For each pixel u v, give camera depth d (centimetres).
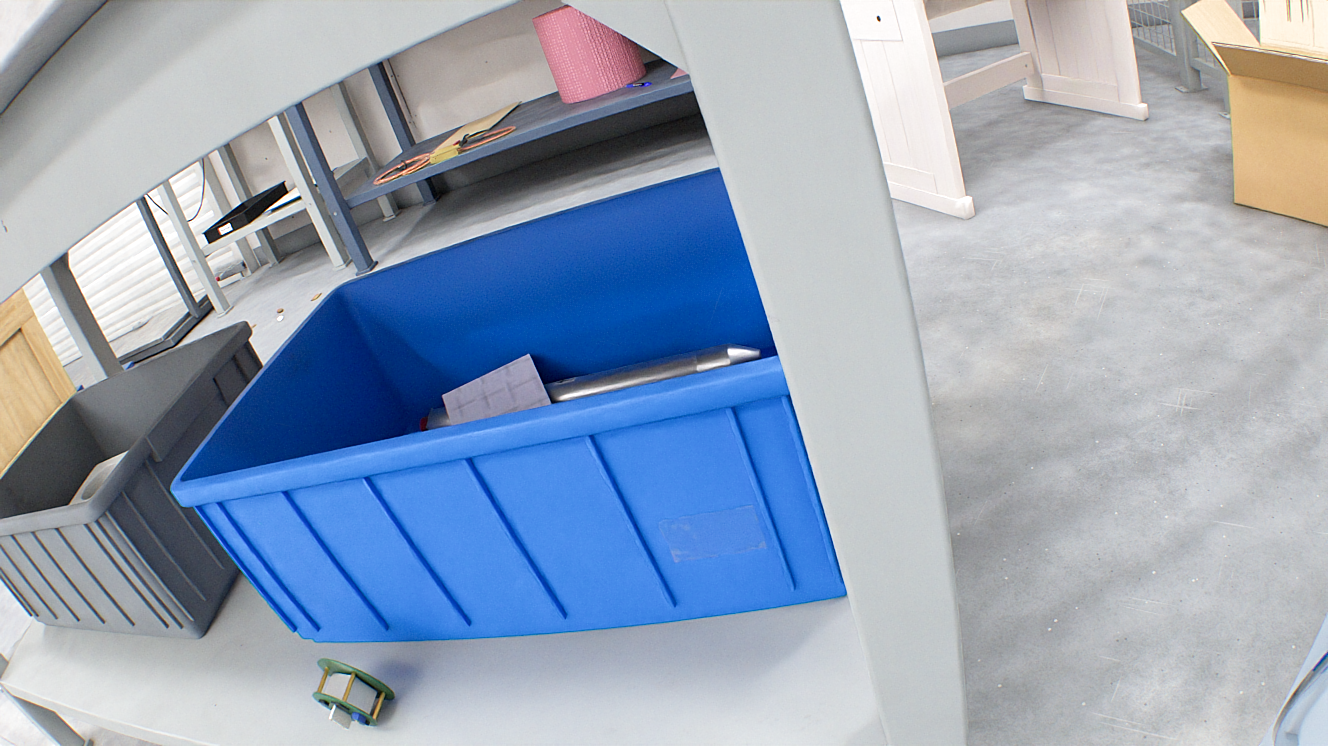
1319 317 89.5
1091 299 114.1
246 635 70.8
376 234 298.8
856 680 49.1
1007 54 252.2
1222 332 96.1
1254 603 60.6
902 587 33.5
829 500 30.9
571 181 261.7
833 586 54.2
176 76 23.5
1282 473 71.8
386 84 281.5
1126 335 103.8
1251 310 97.3
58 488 95.5
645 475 49.7
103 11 21.8
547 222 80.3
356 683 55.1
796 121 22.9
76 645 76.7
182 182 312.6
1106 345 103.6
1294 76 94.6
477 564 56.1
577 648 59.1
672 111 291.7
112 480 63.3
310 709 59.4
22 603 80.0
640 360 88.6
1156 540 73.0
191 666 68.2
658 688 53.5
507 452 49.7
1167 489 78.1
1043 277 123.9
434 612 60.3
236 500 55.9
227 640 70.8
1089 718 59.4
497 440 47.7
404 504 53.4
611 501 51.2
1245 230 115.0
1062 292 118.4
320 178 236.4
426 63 285.9
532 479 50.8
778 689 50.5
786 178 24.0
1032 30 187.5
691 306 84.4
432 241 257.1
